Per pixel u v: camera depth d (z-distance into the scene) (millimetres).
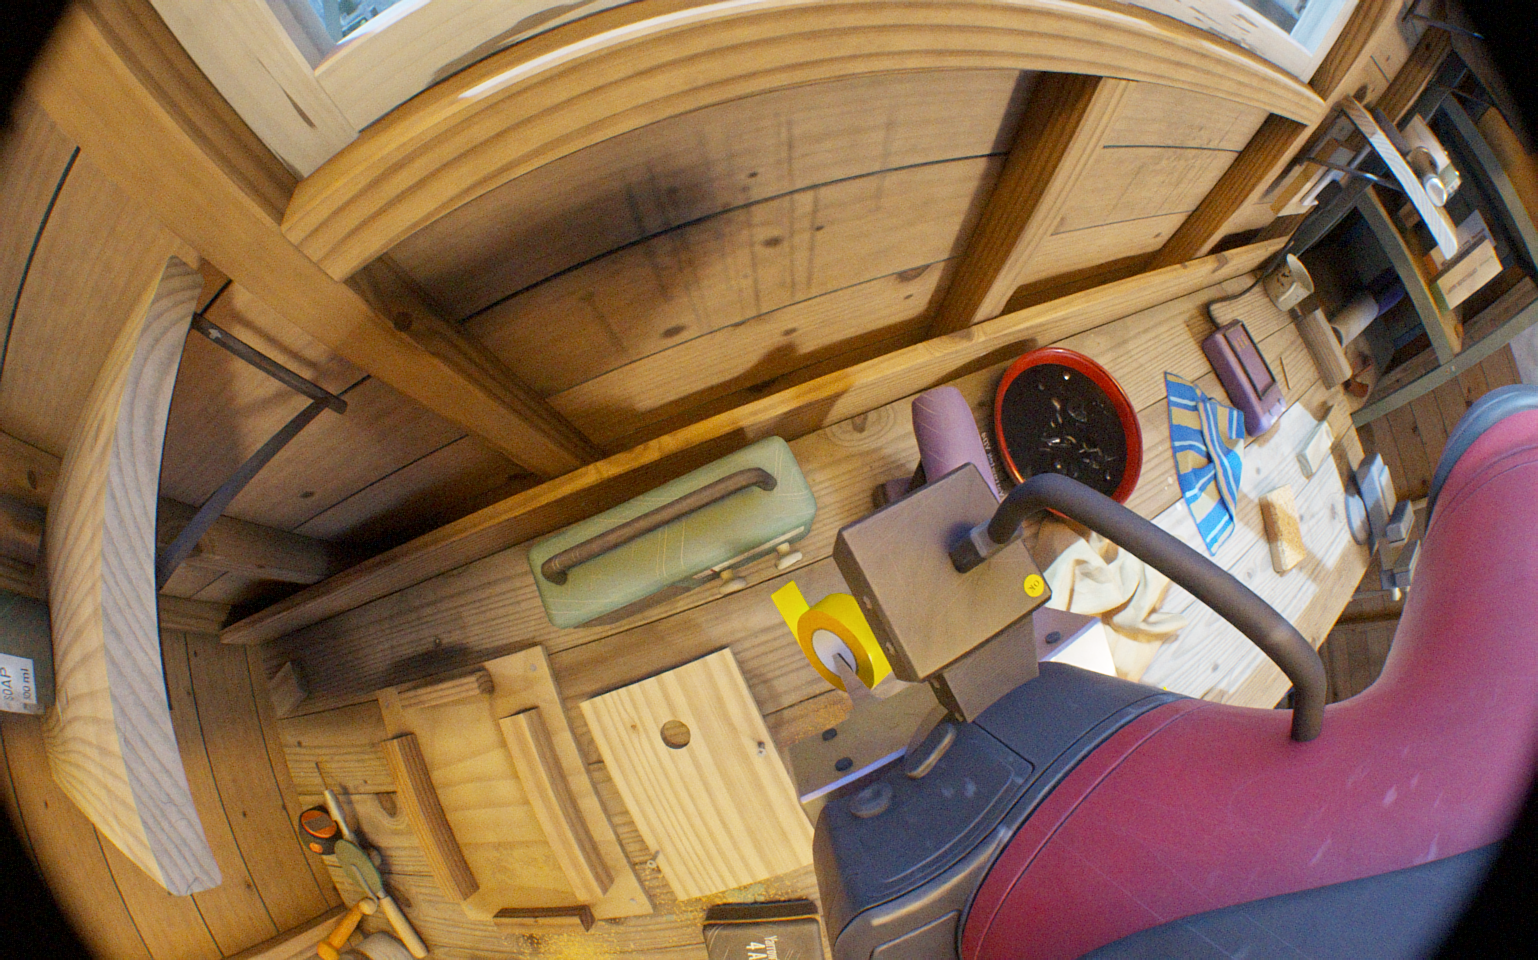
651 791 354
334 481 314
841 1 112
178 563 71
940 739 102
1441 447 408
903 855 75
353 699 410
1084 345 492
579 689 416
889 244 335
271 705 424
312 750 386
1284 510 387
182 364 130
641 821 345
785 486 335
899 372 413
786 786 352
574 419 408
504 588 447
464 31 96
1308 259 616
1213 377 474
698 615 433
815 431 479
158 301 62
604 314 297
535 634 432
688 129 191
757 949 288
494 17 96
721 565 350
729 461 343
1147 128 251
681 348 372
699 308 332
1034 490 70
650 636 429
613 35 105
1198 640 385
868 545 110
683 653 424
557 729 394
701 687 380
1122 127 249
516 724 361
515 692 405
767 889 350
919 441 312
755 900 346
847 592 433
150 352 60
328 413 244
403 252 179
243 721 353
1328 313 569
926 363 416
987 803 73
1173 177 325
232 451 209
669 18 107
